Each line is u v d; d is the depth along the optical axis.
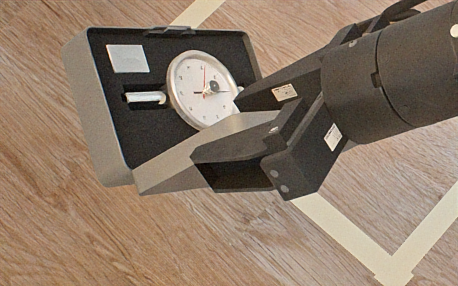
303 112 0.598
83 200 1.088
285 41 1.157
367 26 0.679
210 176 0.644
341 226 1.081
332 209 1.087
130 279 1.058
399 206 1.090
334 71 0.597
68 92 1.132
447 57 0.559
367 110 0.589
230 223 1.081
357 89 0.587
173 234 1.076
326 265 1.066
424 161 1.108
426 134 1.120
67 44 0.722
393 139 1.117
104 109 0.701
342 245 1.074
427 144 1.115
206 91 0.769
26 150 1.107
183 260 1.066
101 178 0.707
